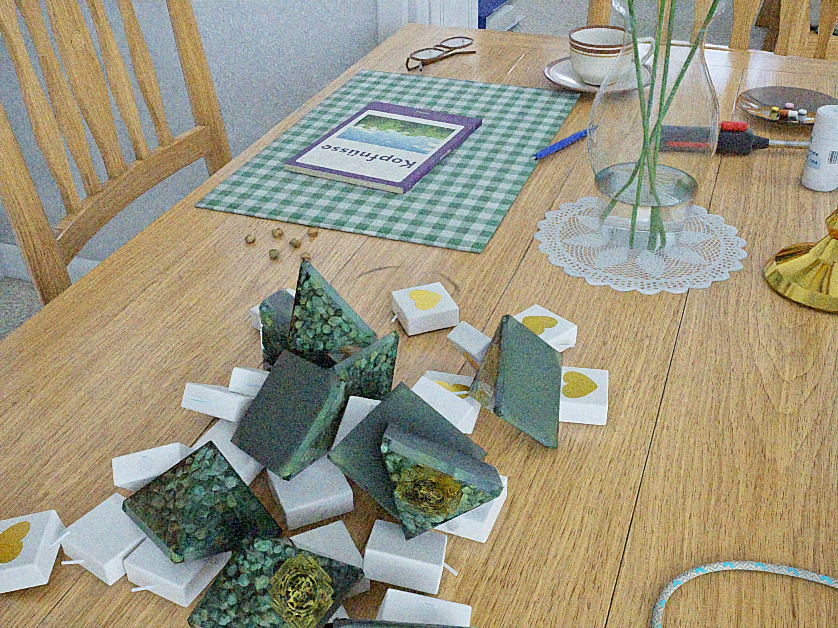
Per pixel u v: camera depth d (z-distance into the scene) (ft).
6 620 1.774
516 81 4.177
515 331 2.088
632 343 2.487
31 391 2.363
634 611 1.764
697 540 1.908
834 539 1.903
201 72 4.643
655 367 2.397
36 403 2.322
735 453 2.122
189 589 1.779
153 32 6.026
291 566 1.647
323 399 1.925
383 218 3.085
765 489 2.025
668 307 2.628
